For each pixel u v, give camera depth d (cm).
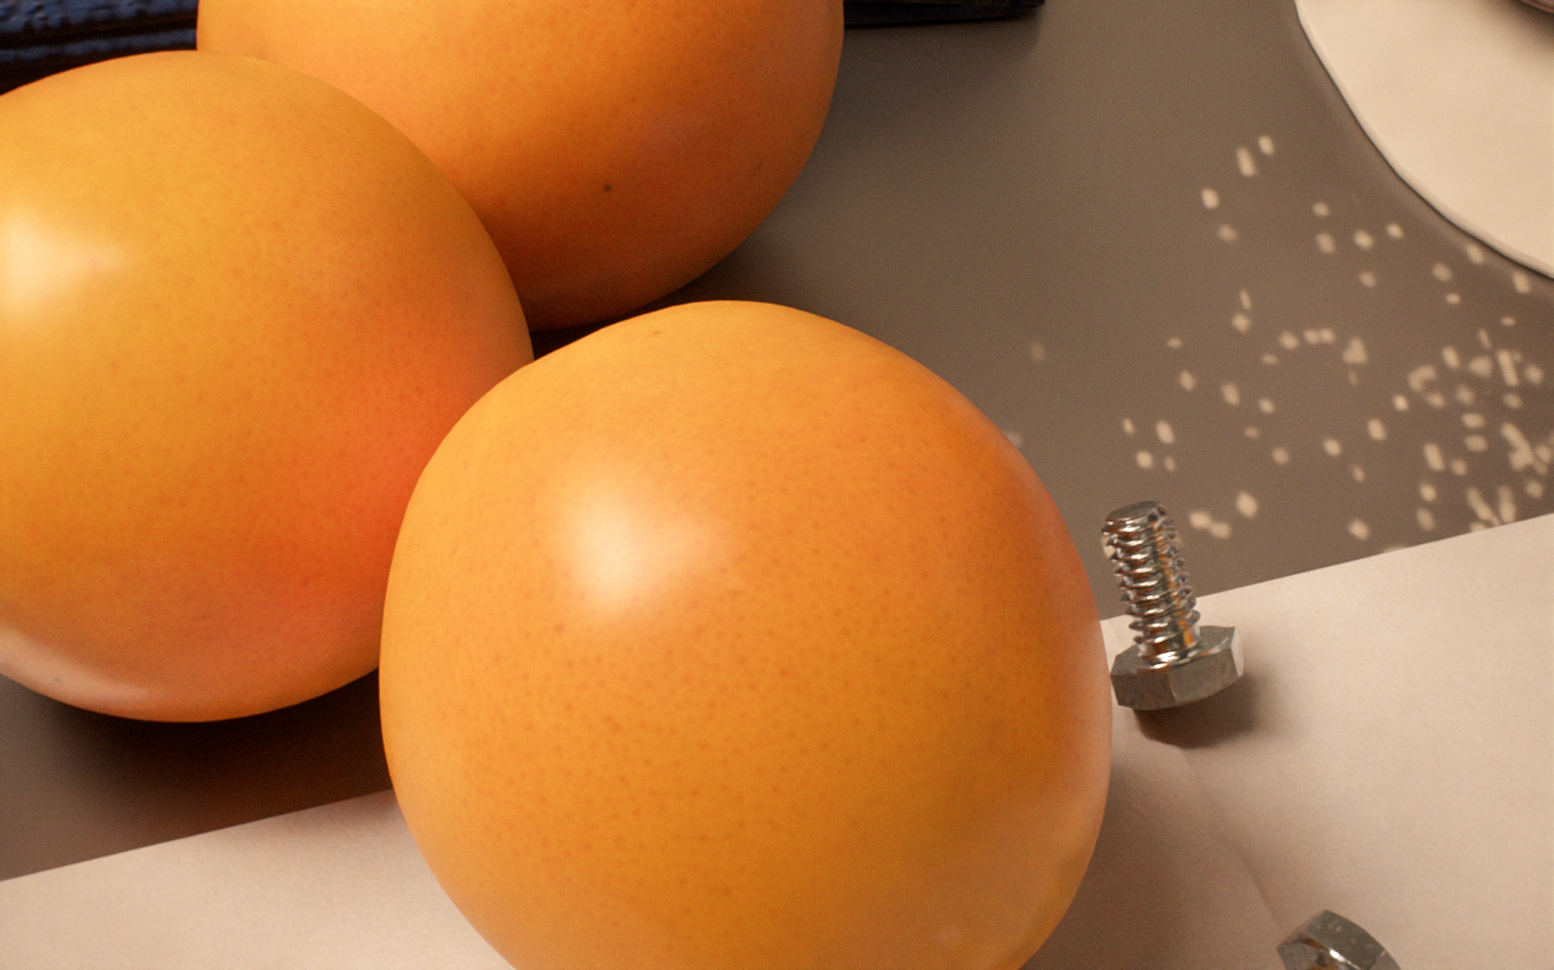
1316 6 53.9
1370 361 49.6
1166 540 44.8
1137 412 49.0
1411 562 47.2
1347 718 45.5
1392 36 53.5
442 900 43.6
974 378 49.3
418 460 42.4
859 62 53.4
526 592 38.5
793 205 51.5
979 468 39.6
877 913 38.4
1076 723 39.5
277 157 42.2
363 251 42.1
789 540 38.2
